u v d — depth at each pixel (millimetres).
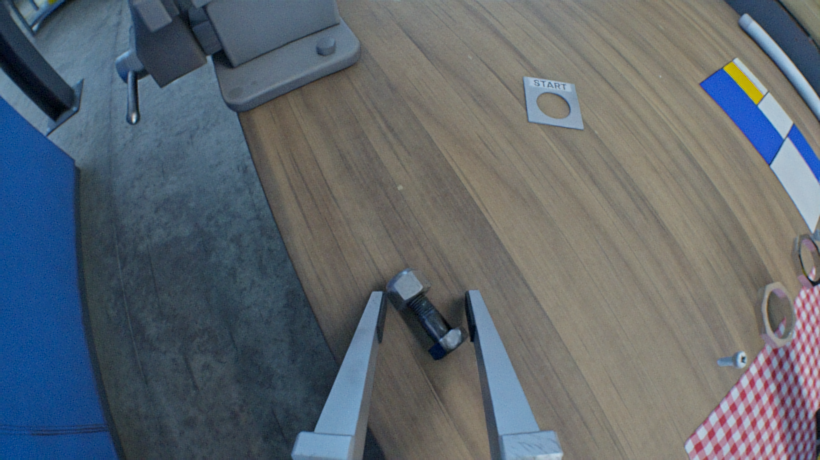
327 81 279
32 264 821
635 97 275
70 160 1222
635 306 210
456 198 238
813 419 161
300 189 242
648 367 195
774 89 299
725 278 214
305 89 277
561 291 215
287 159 252
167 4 167
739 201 238
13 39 903
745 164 253
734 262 219
